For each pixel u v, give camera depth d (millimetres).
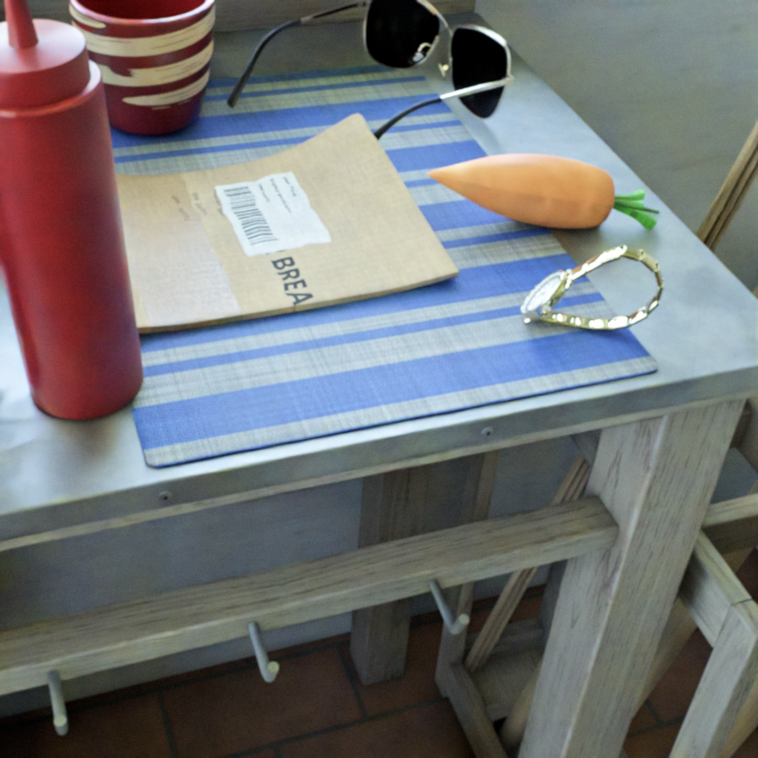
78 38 448
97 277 492
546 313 603
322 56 860
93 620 635
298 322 607
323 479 551
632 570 735
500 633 1363
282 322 606
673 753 890
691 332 627
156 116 728
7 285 498
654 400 597
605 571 747
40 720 1367
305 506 1314
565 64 1054
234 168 713
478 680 1409
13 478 509
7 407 543
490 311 626
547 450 1401
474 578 698
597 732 861
